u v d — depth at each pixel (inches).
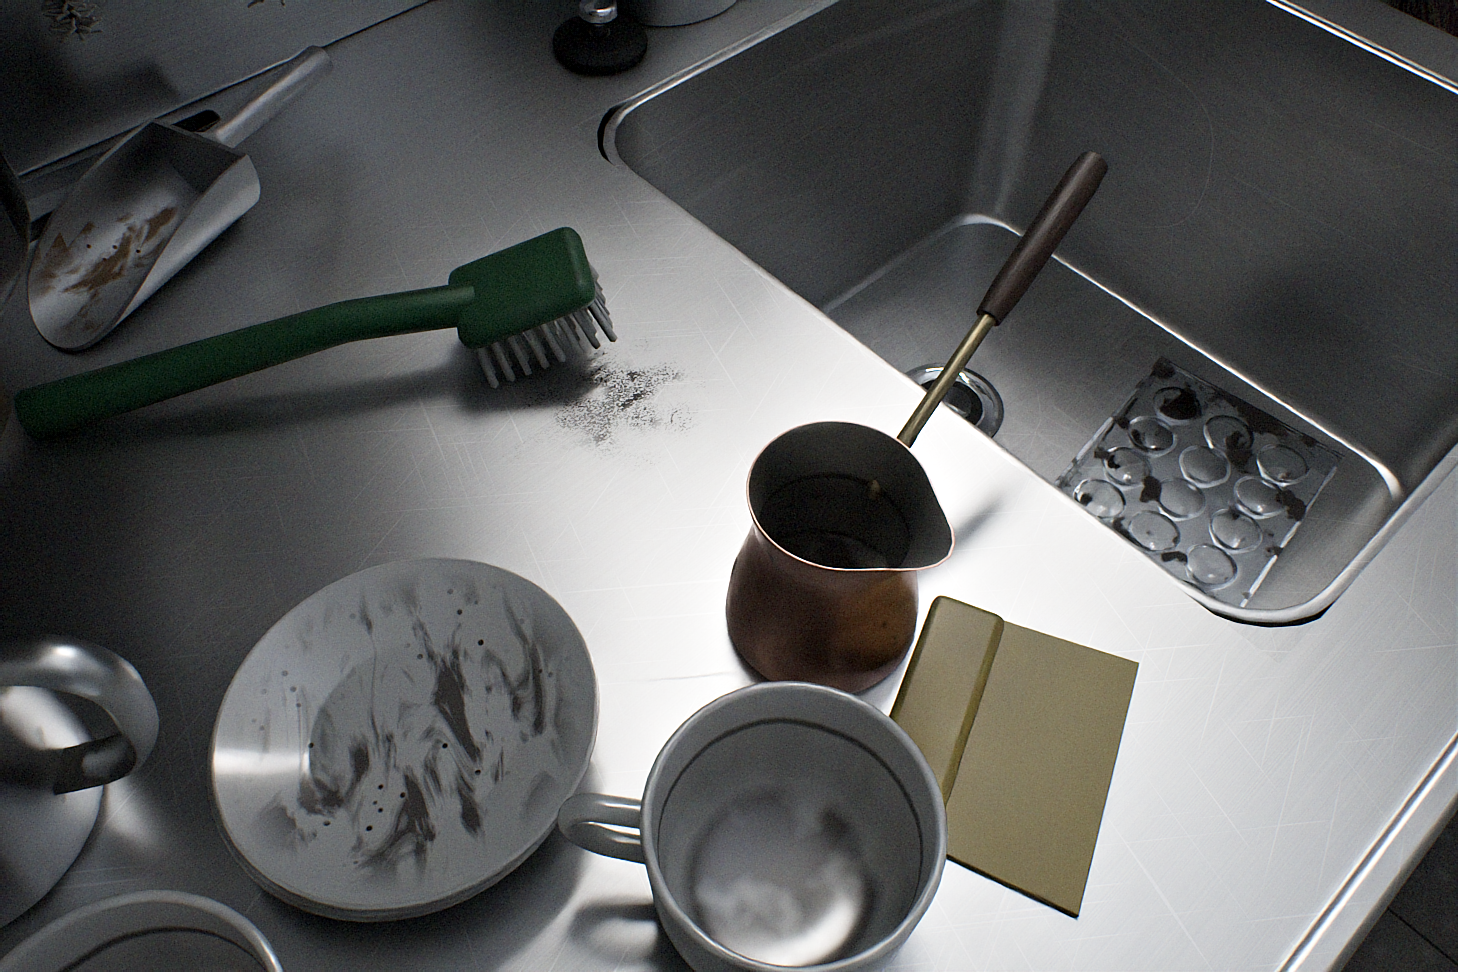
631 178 24.68
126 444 20.07
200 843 16.09
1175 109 32.85
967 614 18.22
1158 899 16.07
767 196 31.38
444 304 20.18
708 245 23.48
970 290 37.18
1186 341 36.15
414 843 15.28
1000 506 19.91
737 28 27.97
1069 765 17.09
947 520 16.03
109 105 24.31
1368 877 16.07
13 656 13.12
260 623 18.12
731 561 19.08
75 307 21.76
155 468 19.79
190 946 14.12
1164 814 16.79
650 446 20.42
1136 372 35.34
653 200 24.23
